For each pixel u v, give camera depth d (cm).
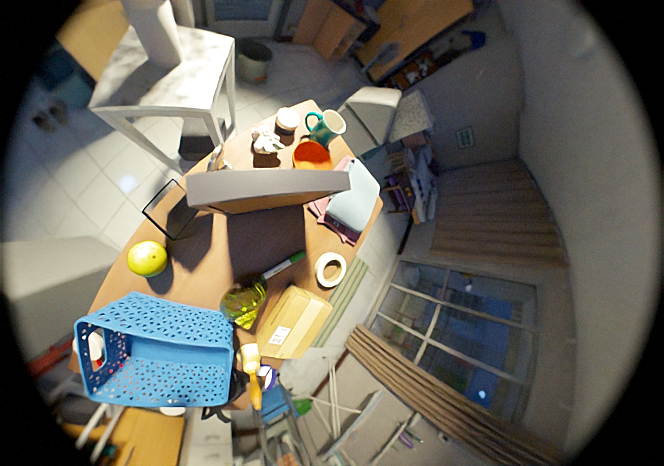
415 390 66.8
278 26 57.2
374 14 62.1
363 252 161.4
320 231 38.7
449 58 88.1
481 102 103.8
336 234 42.4
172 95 13.3
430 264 167.3
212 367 17.8
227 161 23.0
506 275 82.8
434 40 80.1
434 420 39.3
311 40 90.5
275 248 31.0
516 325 52.2
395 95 52.2
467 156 200.9
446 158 239.1
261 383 25.8
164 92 11.9
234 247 25.1
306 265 36.3
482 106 106.8
